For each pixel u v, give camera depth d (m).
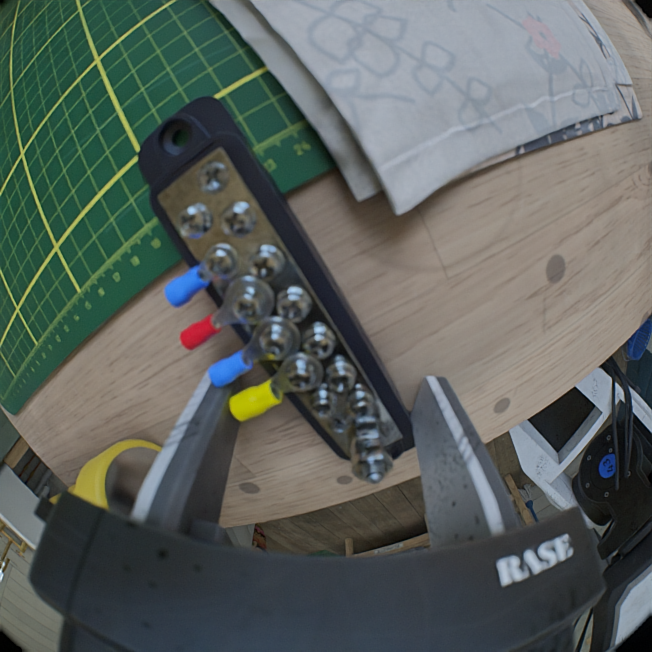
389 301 0.089
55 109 0.057
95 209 0.074
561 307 0.089
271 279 0.067
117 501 0.077
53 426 0.120
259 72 0.061
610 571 0.097
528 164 0.070
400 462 0.117
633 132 0.055
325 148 0.070
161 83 0.060
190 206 0.063
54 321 0.090
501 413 0.108
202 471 0.058
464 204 0.077
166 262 0.082
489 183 0.074
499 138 0.064
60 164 0.066
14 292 0.084
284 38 0.051
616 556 0.114
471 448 0.062
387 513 1.578
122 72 0.056
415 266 0.085
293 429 0.109
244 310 0.071
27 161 0.063
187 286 0.067
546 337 0.094
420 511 1.587
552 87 0.053
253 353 0.079
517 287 0.087
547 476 0.251
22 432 0.129
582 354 0.097
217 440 0.070
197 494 0.054
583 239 0.078
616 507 0.150
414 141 0.060
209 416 0.070
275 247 0.068
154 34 0.051
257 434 0.110
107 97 0.059
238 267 0.070
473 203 0.077
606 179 0.068
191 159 0.062
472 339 0.094
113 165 0.069
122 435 0.116
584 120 0.058
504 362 0.098
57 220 0.074
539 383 0.102
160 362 0.098
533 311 0.090
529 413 0.109
